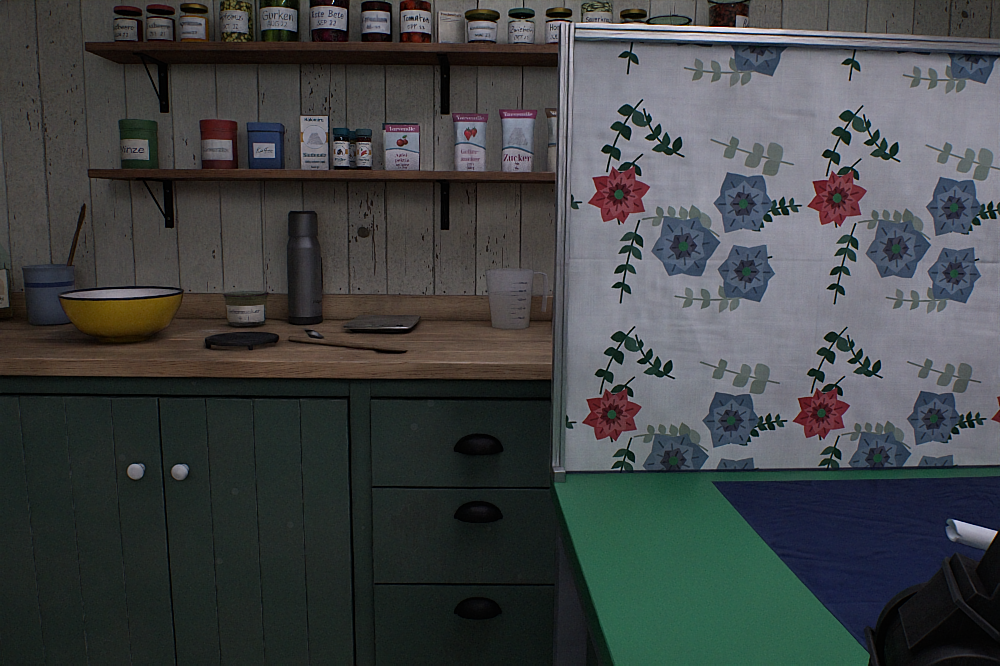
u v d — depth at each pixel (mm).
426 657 1677
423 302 2119
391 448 1604
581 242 1136
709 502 1074
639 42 1096
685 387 1178
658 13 2036
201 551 1632
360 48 1864
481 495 1622
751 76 1112
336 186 2092
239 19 1903
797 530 977
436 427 1598
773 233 1149
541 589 1657
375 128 2070
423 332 1916
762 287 1160
